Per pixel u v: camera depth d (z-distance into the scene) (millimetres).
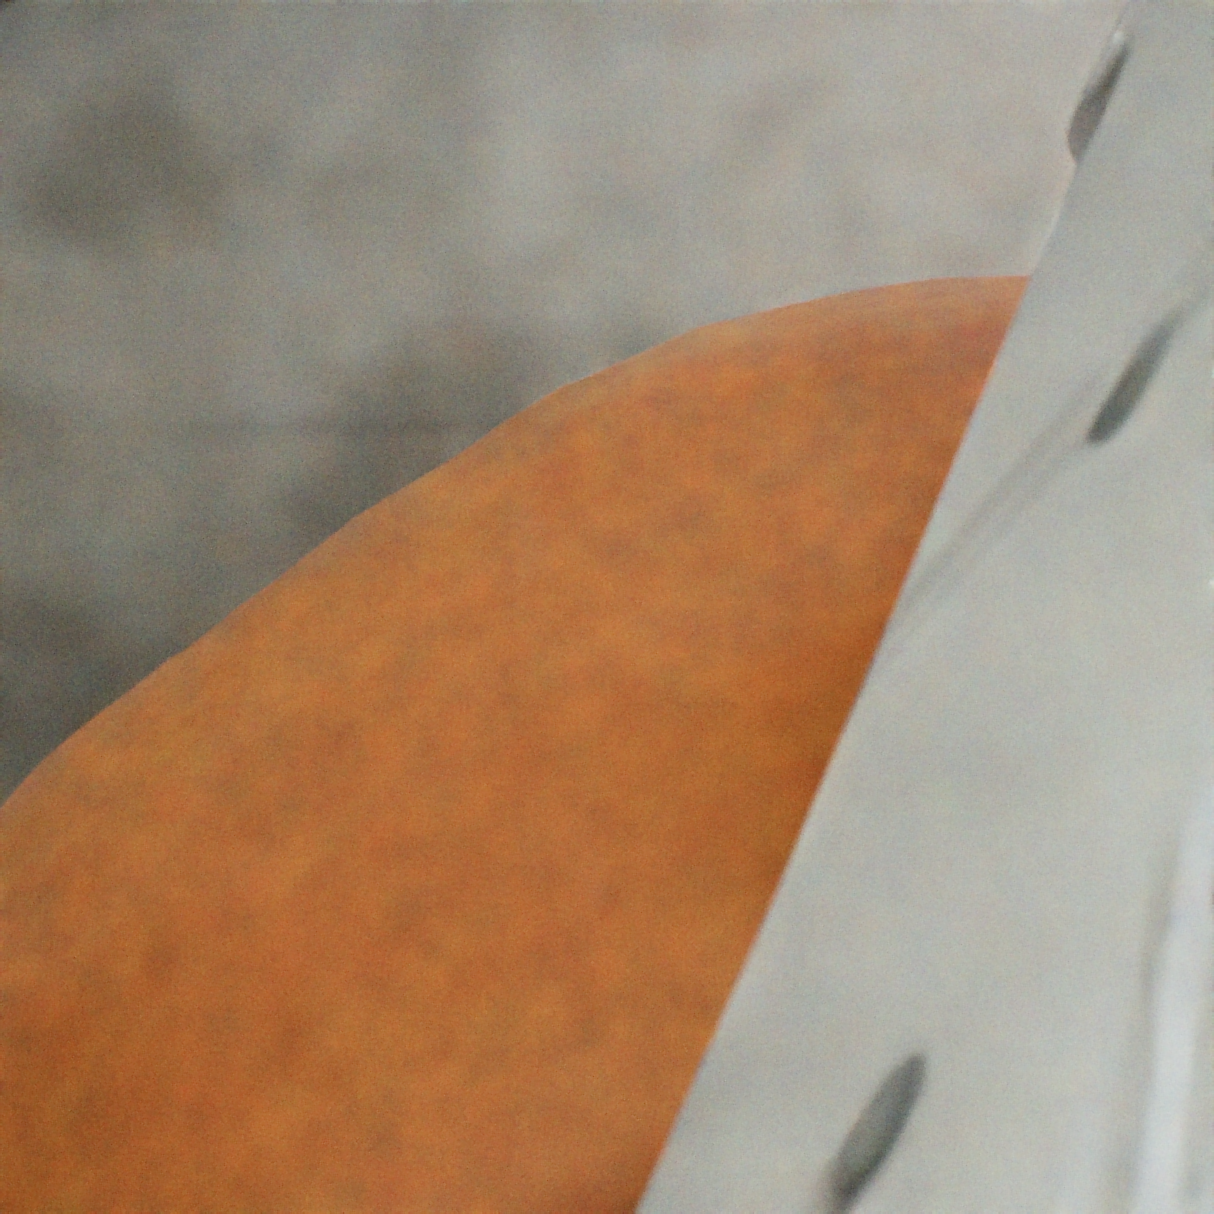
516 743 53
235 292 95
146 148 95
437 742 55
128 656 95
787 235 94
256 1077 52
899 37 94
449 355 95
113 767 62
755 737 51
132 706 65
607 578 55
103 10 95
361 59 95
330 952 53
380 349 95
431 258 95
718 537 55
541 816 52
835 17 94
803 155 94
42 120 95
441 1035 51
